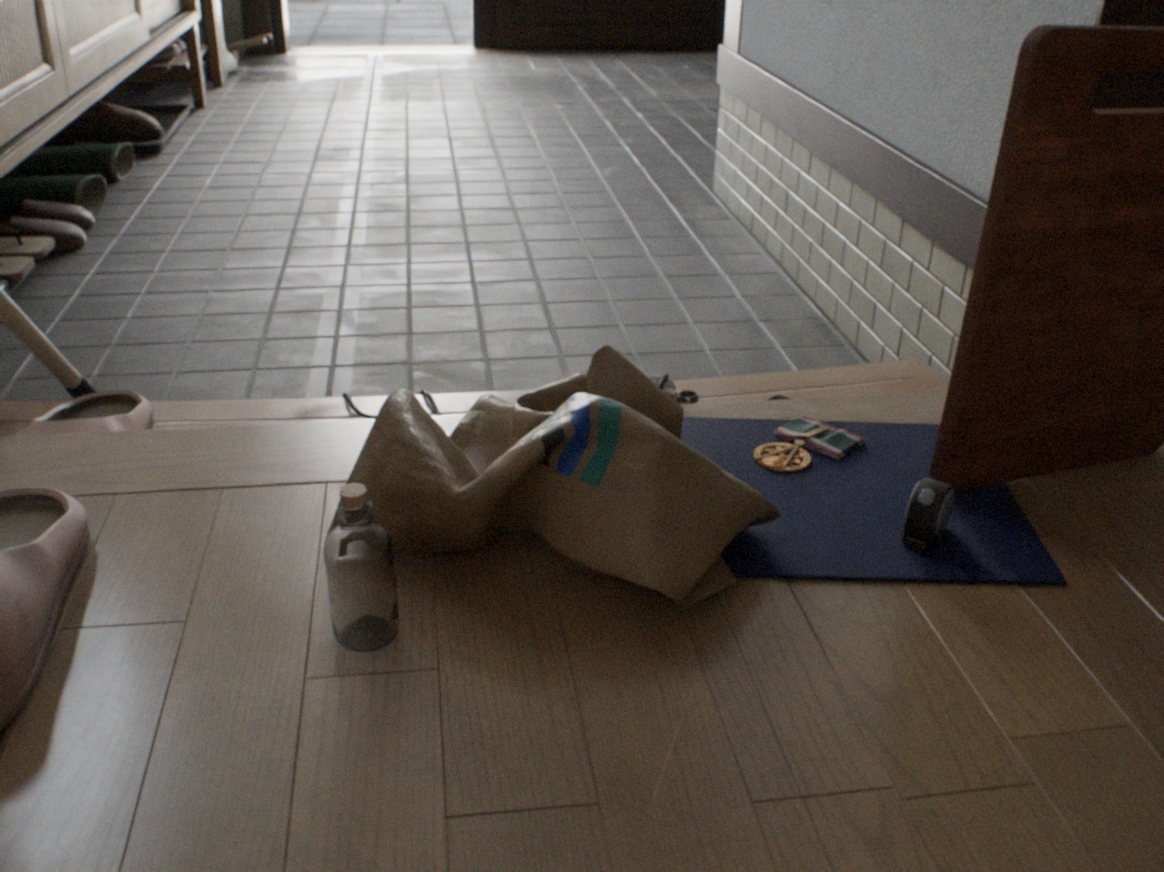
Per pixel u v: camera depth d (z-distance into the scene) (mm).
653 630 668
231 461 841
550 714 601
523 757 571
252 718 592
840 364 1694
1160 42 691
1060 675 636
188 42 3196
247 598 687
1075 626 678
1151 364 830
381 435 729
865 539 756
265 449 859
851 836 528
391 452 713
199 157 2760
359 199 2443
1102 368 811
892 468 846
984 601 700
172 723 586
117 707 596
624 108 3394
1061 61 669
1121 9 1067
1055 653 654
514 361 1678
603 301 1915
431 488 681
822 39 1825
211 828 523
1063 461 842
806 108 1880
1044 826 534
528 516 740
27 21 1755
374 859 510
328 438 877
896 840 526
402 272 2022
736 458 855
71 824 522
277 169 2664
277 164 2707
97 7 2160
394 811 536
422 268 2044
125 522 761
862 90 1674
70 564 692
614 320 1834
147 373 1614
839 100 1768
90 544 736
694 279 2021
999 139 1283
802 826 533
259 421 1197
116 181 2550
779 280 2027
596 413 678
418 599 691
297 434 882
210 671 625
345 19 5148
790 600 698
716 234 2267
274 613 674
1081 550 755
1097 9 1074
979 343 751
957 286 1399
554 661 640
